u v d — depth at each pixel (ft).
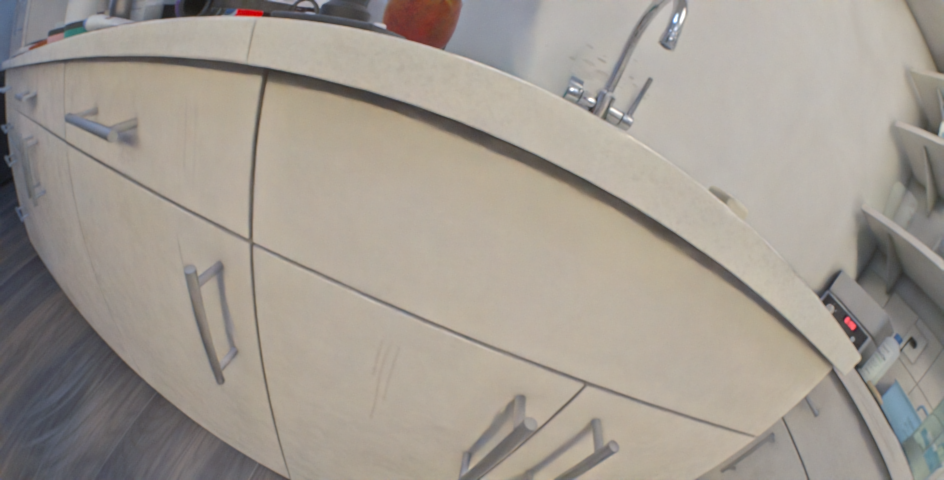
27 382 0.953
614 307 0.659
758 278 0.483
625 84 1.707
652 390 0.781
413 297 0.732
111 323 1.409
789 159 1.590
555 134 0.438
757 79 1.371
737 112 1.568
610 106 1.619
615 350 0.723
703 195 0.434
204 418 1.698
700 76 1.522
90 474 1.061
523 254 0.629
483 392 0.878
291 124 0.546
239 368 1.104
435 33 1.059
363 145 0.556
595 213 0.557
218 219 0.707
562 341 0.733
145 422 1.761
